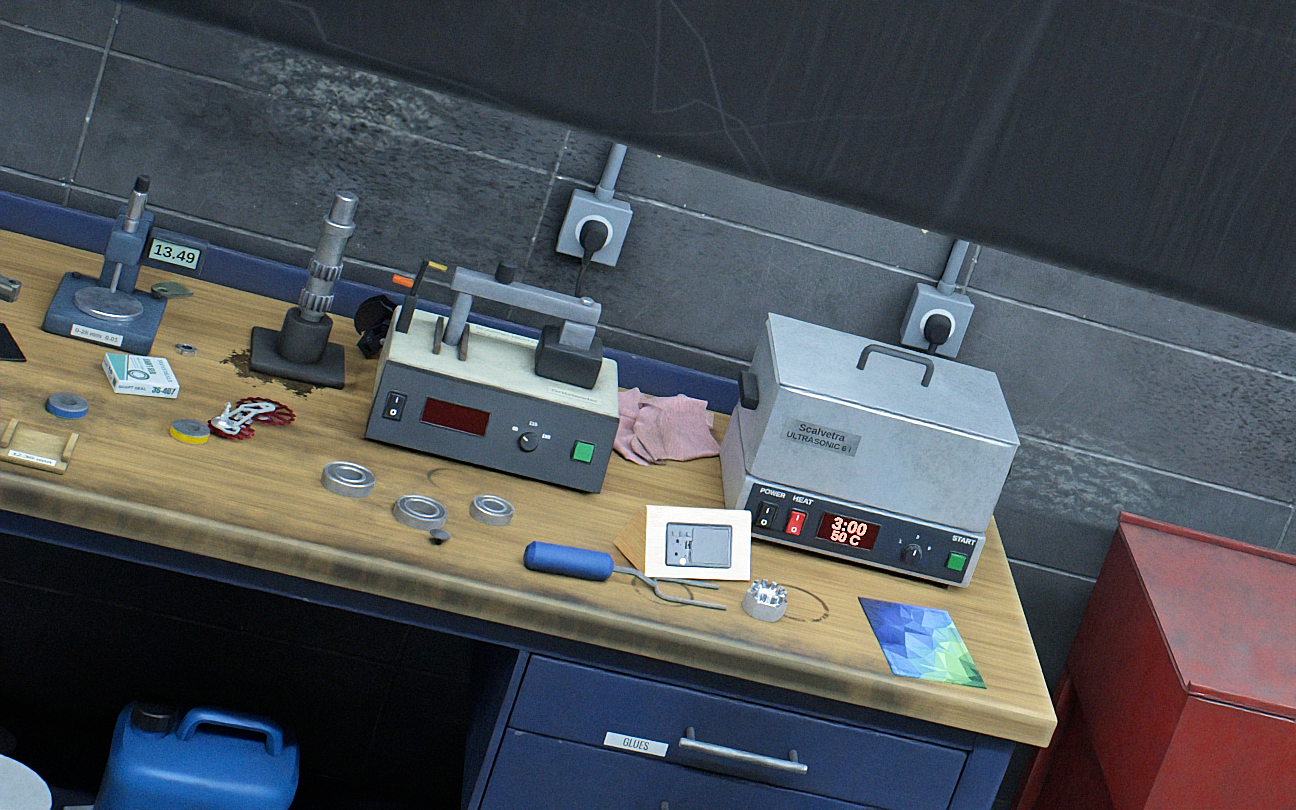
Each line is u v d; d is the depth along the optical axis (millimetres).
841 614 3472
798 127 323
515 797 3334
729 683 3343
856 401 3530
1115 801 3703
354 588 3177
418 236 3796
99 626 3884
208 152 3704
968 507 3604
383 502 3318
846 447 3544
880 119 325
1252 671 3691
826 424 3529
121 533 3103
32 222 3665
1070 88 328
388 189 3767
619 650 3302
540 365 3569
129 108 3666
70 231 3678
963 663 3459
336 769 4021
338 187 3753
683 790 3374
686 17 316
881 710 3394
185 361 3486
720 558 3435
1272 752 3615
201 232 3736
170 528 3112
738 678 3343
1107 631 3931
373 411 3447
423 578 3189
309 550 3152
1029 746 4229
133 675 3916
